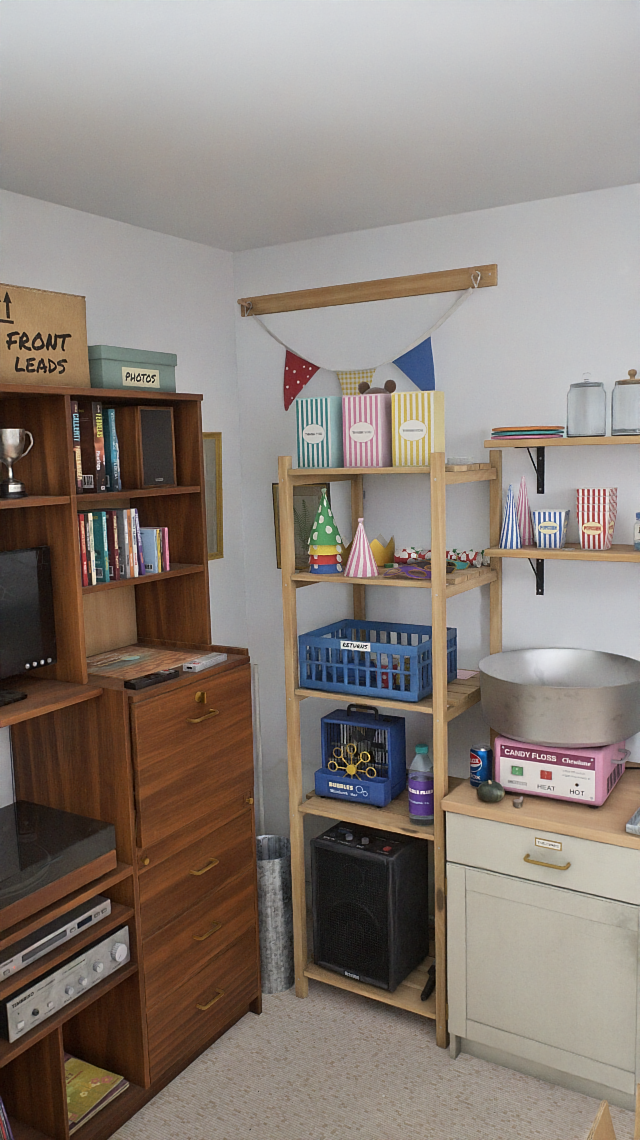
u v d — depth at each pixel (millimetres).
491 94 1900
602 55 1722
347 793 2892
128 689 2381
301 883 2928
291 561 2789
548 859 2406
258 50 1659
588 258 2683
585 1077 2425
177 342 3109
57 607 2387
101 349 2430
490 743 2985
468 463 2731
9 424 2394
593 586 2800
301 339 3235
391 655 2654
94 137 2091
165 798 2431
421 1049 2711
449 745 3132
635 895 2295
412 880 2878
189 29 1569
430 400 2539
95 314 2785
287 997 2986
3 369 2157
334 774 2966
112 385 2479
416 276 2956
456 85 1847
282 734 3506
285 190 2562
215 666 2608
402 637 3175
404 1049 2713
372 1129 2398
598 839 2315
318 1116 2451
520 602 2931
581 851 2355
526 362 2820
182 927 2548
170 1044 2528
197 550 2784
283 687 3475
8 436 2253
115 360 2486
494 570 2879
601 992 2376
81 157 2229
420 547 3093
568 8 1532
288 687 2843
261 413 3366
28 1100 2311
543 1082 2557
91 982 2287
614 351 2678
